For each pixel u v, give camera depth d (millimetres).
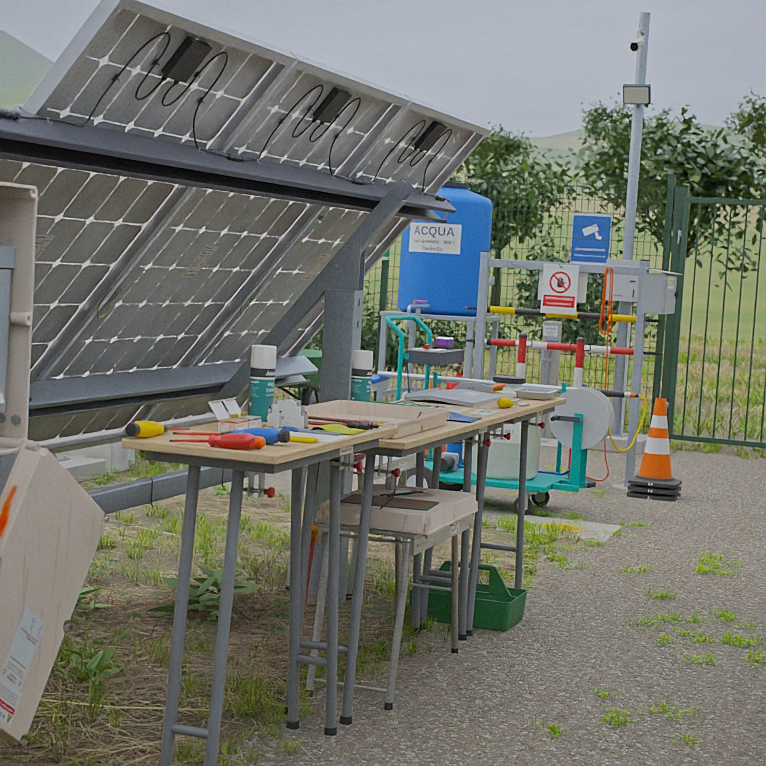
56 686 4476
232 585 3466
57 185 3982
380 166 5670
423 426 4453
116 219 4394
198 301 5373
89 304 4655
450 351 8368
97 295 4644
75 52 3517
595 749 4178
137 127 4073
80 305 4651
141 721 4180
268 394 3931
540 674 4922
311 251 5877
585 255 11910
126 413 5679
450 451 8529
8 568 3069
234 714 4257
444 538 4737
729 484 9836
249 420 3779
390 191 5574
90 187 4128
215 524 7297
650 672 5029
